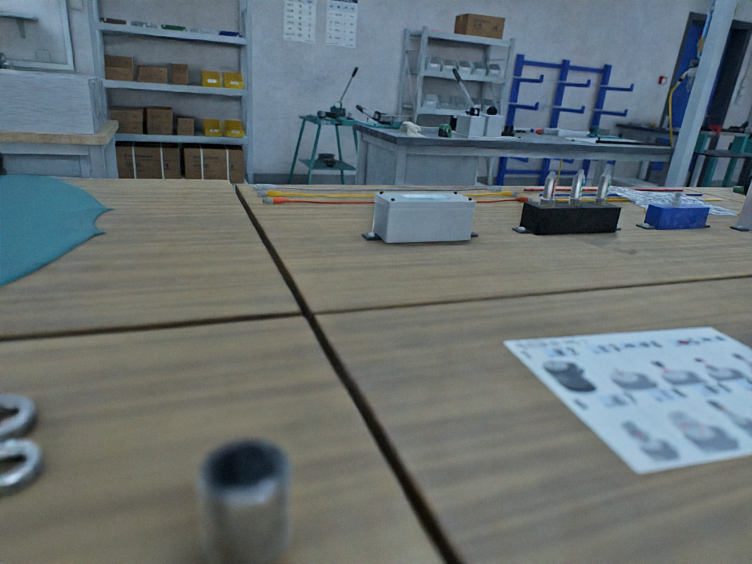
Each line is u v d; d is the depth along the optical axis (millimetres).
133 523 314
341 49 4992
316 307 628
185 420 409
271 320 586
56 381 444
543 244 974
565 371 530
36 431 384
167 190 1140
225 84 4386
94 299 600
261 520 262
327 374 489
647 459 409
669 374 541
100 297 606
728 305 749
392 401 456
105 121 2677
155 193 1105
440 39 5248
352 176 5506
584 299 725
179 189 1158
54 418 399
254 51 4726
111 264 705
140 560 292
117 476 349
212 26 4534
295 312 616
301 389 462
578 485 376
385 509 341
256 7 4601
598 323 651
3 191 1002
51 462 356
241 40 4235
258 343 534
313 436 404
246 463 295
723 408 488
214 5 4481
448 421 436
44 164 3788
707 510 363
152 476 351
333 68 5030
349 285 704
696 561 322
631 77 6327
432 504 348
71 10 4141
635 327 649
